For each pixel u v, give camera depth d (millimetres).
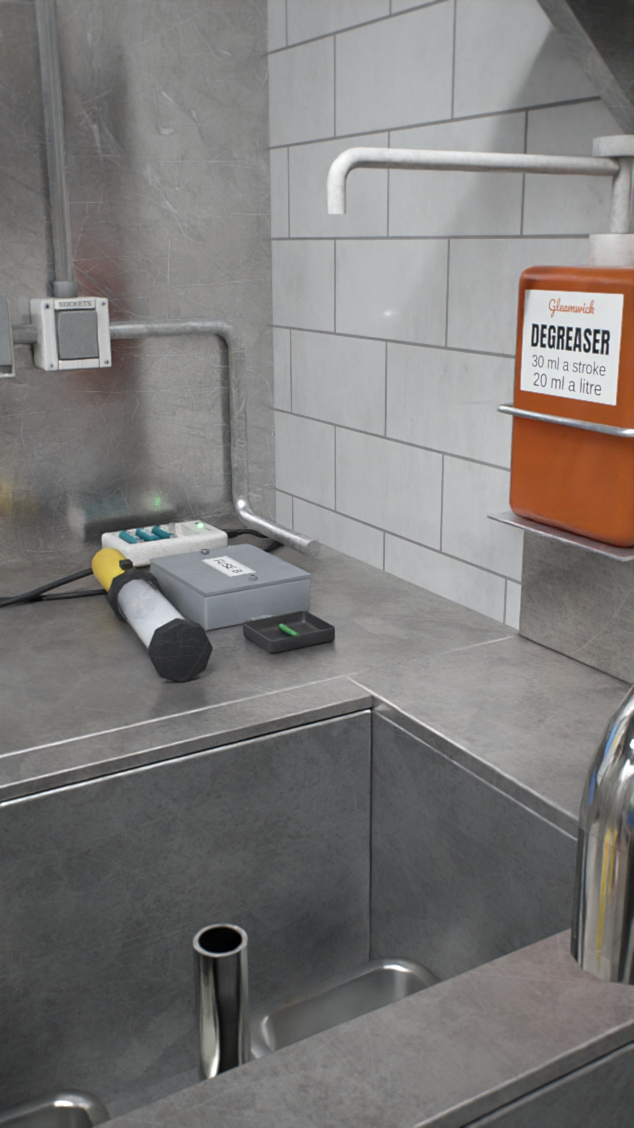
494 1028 518
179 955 862
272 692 907
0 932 777
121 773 798
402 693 901
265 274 1359
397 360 1159
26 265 1209
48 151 1174
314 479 1348
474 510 1083
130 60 1214
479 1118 482
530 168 734
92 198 1228
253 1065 495
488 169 718
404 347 1144
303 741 874
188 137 1268
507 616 1063
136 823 813
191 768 826
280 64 1273
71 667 960
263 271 1357
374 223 1158
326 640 1012
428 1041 510
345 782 907
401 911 913
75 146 1206
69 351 1208
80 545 1320
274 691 908
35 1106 726
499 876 786
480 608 1098
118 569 1093
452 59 1012
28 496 1273
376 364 1194
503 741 814
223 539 1287
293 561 1274
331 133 1203
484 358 1036
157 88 1236
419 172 1079
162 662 913
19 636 1037
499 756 790
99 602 1133
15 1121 717
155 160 1255
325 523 1341
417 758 856
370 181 1153
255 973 906
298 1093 479
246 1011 684
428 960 887
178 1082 882
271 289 1368
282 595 1081
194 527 1313
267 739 856
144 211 1262
